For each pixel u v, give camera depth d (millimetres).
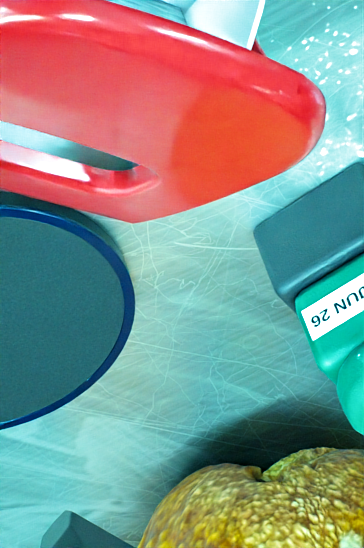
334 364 453
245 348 535
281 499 504
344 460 522
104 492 573
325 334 457
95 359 508
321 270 471
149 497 582
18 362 501
